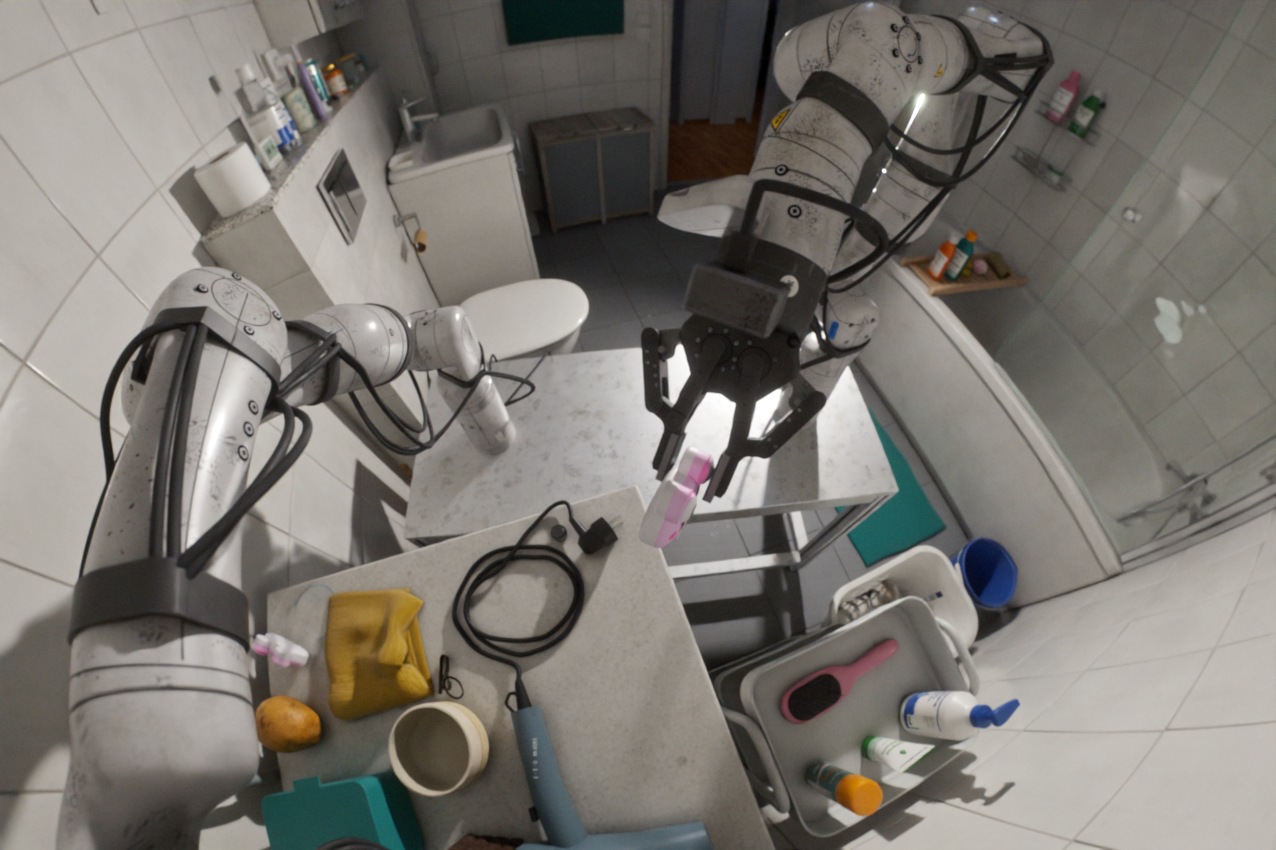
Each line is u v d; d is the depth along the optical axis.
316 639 0.460
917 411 1.499
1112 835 0.188
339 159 0.724
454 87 1.596
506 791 0.393
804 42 0.193
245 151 0.432
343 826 0.294
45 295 0.191
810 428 0.854
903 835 0.395
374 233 0.968
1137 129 0.672
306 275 0.615
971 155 1.348
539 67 1.655
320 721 0.411
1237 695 0.193
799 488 0.789
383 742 0.408
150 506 0.101
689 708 0.444
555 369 0.921
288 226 0.537
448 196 1.240
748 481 0.795
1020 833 0.275
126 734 0.060
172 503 0.100
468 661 0.462
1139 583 0.655
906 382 1.512
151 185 0.332
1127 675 0.400
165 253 0.380
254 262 0.542
